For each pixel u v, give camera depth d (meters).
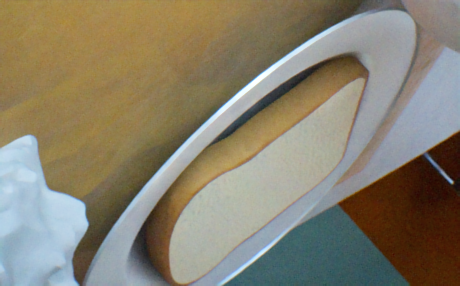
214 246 0.402
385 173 0.649
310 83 0.366
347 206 3.245
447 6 0.305
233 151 0.350
